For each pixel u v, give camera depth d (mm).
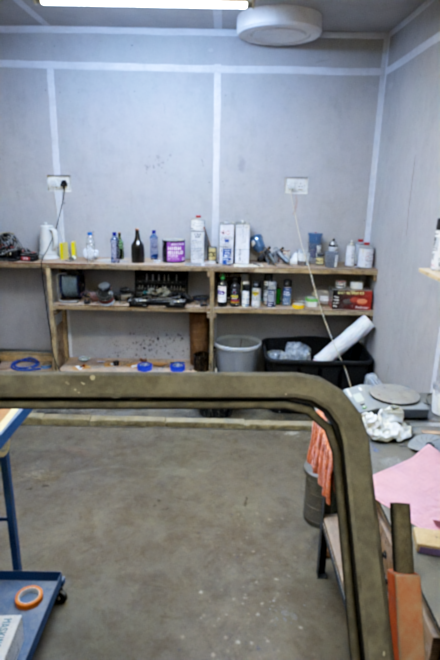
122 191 3916
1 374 633
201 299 4024
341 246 4026
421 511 1339
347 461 609
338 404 627
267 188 3904
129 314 4193
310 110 3746
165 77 3688
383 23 3398
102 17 3389
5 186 3910
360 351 4037
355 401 1930
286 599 2197
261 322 4206
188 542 2527
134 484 2991
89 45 3632
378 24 3422
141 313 4190
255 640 2000
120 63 3663
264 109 3746
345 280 3860
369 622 558
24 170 3876
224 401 641
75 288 3877
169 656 1926
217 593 2221
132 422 3651
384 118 3670
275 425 3651
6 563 2368
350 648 564
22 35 3616
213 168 3864
